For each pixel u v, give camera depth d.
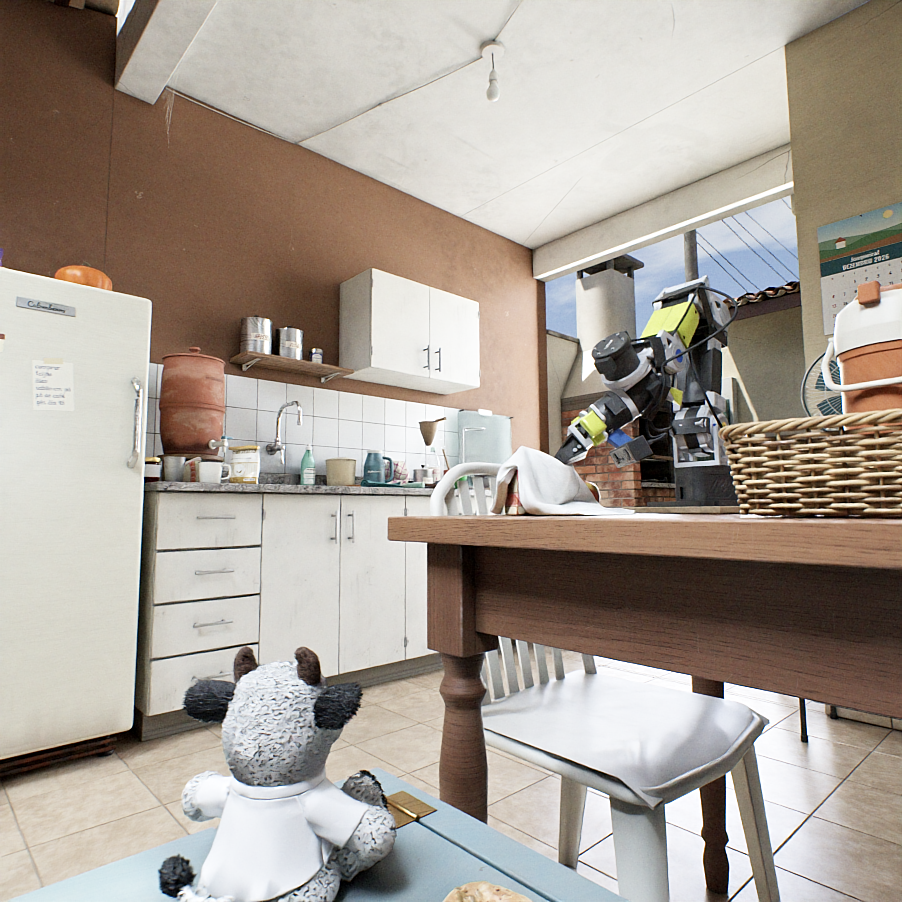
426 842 0.576
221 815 0.503
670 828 1.463
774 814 1.527
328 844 0.491
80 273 1.992
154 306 2.629
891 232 2.199
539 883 0.512
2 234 2.276
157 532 2.042
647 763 0.831
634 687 1.183
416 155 3.290
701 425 0.977
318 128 3.053
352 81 2.720
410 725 2.172
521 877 0.521
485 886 0.461
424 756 1.899
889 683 0.453
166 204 2.697
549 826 1.476
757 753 1.908
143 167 2.642
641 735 0.949
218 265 2.839
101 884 0.514
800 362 6.322
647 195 3.724
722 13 2.357
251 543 2.263
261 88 2.761
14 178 2.315
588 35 2.463
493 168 3.420
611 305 4.575
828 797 1.620
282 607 2.327
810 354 2.376
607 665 2.990
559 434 4.540
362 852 0.477
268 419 2.942
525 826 1.476
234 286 2.884
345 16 2.361
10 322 1.755
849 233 2.298
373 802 0.534
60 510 1.803
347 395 3.265
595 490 0.987
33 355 1.787
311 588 2.418
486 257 4.132
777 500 0.524
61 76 2.452
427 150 3.245
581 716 1.043
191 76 2.683
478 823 0.610
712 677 0.550
